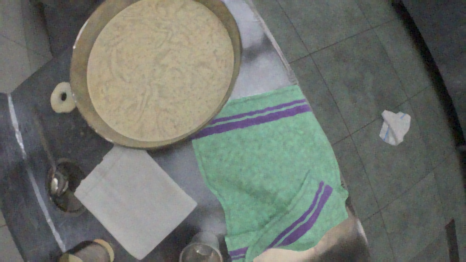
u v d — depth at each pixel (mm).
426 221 1316
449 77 1135
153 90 422
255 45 484
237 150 471
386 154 1334
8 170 404
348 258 467
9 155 423
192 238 449
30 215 417
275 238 423
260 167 447
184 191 473
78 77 400
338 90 1348
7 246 331
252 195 455
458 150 1334
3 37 523
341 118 1342
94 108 419
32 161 475
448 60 1086
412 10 1176
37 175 473
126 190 463
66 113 479
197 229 470
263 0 1369
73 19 733
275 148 468
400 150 1335
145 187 462
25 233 378
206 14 428
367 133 1339
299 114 474
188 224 471
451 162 1331
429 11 1049
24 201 417
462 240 1307
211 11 427
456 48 984
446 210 1318
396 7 1373
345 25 1364
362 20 1366
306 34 1360
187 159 475
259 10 1366
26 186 443
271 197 427
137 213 460
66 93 460
